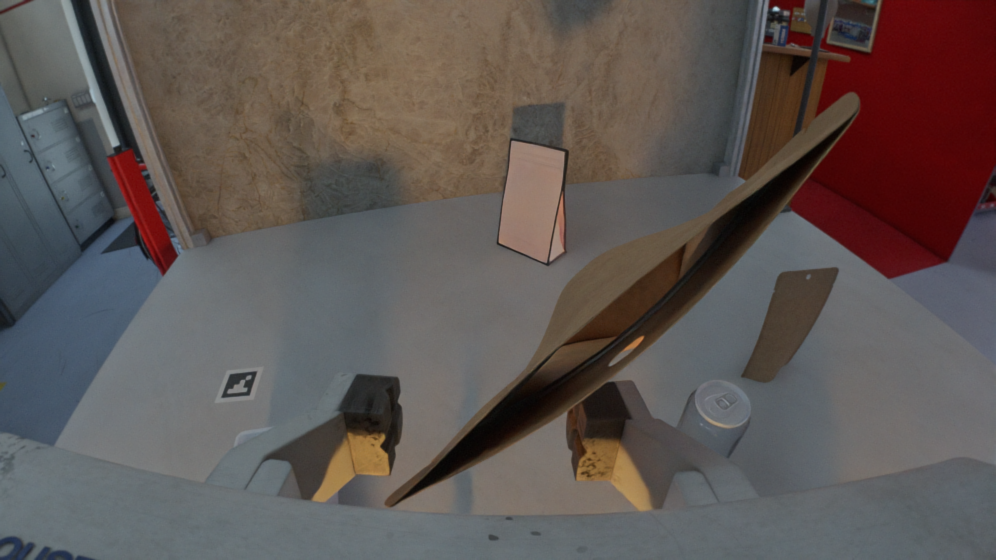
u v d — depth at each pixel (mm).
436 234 965
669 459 72
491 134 1045
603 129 1093
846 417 491
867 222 2489
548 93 1009
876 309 670
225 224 1020
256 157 944
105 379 606
